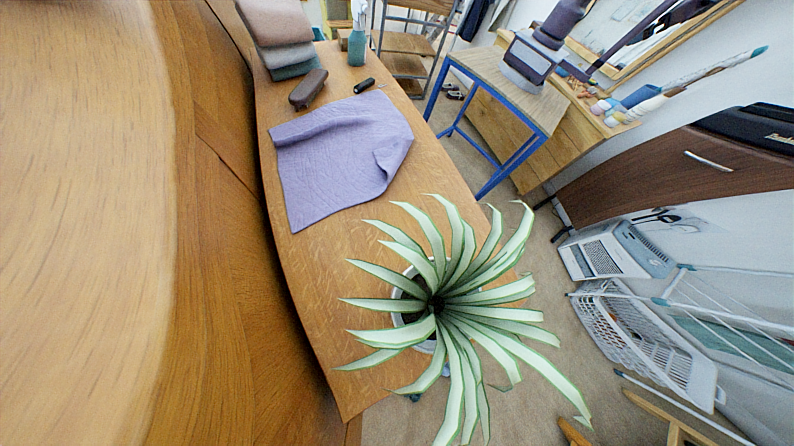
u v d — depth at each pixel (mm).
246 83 496
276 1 426
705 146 779
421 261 171
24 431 82
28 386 85
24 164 115
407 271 263
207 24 378
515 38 622
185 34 275
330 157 439
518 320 176
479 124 1646
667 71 889
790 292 911
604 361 1158
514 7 1295
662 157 846
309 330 298
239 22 685
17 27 151
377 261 373
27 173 114
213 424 125
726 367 1090
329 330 306
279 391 188
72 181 115
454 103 1912
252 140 449
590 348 1173
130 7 186
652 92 864
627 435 1022
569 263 1361
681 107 886
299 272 334
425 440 804
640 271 965
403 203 211
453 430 104
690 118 880
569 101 844
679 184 839
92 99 139
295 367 242
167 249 107
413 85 1799
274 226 355
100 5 178
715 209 914
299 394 220
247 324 186
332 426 267
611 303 1282
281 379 199
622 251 1002
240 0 383
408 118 541
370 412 807
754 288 948
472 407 129
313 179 410
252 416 148
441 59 2309
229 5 653
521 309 180
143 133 135
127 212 111
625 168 948
